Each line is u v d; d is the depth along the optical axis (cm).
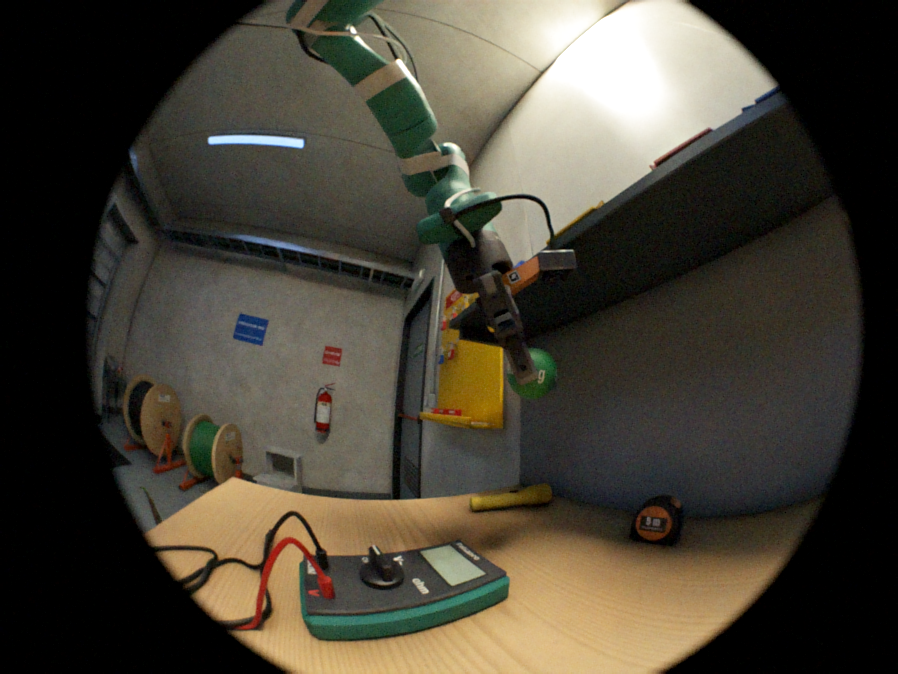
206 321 141.1
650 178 15.8
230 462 98.0
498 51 72.1
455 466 90.9
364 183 176.1
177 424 80.8
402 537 23.7
